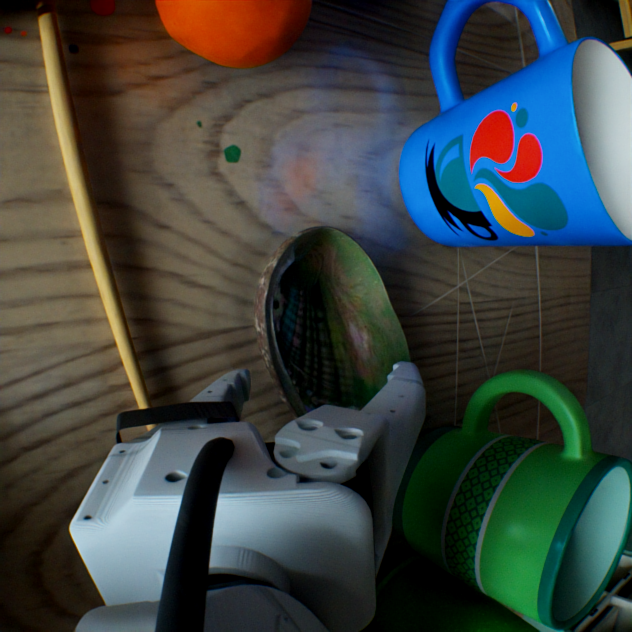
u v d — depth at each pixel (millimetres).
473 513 232
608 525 249
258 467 104
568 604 229
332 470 104
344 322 248
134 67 186
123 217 190
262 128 221
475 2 220
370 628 272
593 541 252
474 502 234
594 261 1927
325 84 238
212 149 209
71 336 182
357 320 249
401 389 161
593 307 1947
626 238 186
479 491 236
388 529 135
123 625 65
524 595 203
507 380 251
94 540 100
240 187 217
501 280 326
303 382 237
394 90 263
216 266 214
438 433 289
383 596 278
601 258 1966
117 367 193
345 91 244
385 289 246
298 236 208
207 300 213
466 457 257
